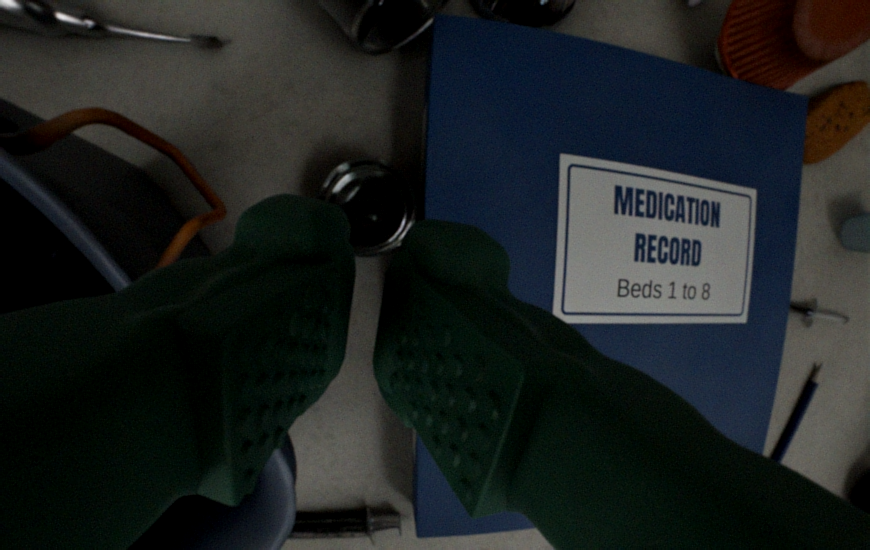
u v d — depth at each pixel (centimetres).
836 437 31.4
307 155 21.4
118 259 10.4
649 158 20.8
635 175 20.7
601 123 20.1
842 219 28.4
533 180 19.9
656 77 20.3
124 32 17.9
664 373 22.5
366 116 21.7
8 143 8.4
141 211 15.7
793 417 29.7
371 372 23.5
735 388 23.8
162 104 19.6
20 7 16.4
